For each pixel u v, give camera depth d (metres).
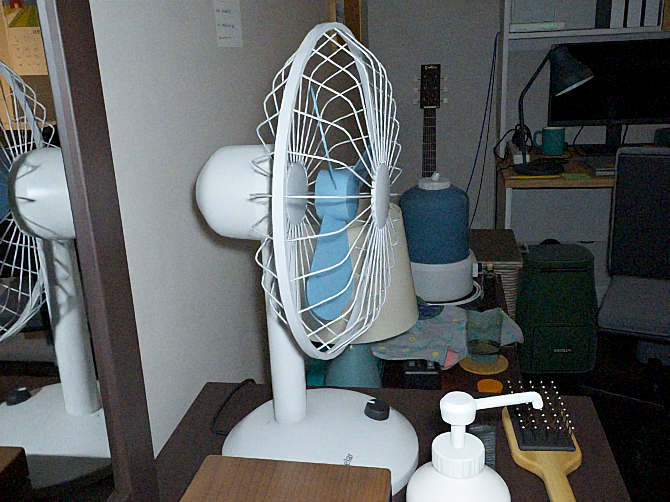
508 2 2.436
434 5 2.746
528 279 2.460
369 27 2.808
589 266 2.427
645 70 2.523
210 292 0.954
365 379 1.118
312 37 0.539
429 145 2.603
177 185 0.835
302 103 1.550
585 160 2.374
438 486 0.476
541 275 2.431
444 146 2.907
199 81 0.908
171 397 0.822
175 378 0.833
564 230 2.849
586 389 2.227
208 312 0.946
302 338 0.549
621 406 2.327
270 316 0.673
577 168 2.380
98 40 0.648
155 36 0.773
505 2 2.437
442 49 2.791
